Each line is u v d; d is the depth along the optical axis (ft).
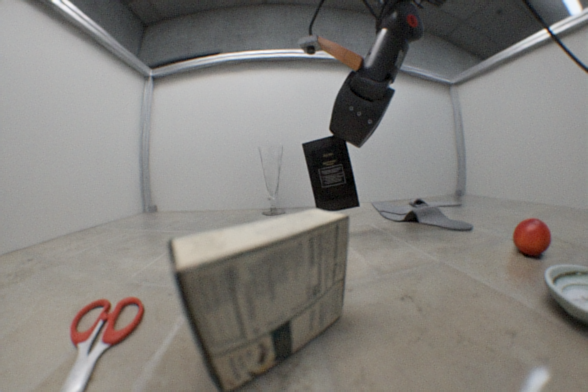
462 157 2.246
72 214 0.947
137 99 1.788
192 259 0.208
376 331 0.346
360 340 0.328
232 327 0.216
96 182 1.247
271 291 0.261
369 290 0.524
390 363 0.248
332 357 0.292
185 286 0.183
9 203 0.411
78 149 1.016
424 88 2.232
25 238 0.502
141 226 1.326
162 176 2.076
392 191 2.285
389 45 0.737
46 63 0.544
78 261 0.555
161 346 0.282
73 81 0.839
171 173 2.083
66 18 0.550
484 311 0.283
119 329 0.288
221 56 1.933
